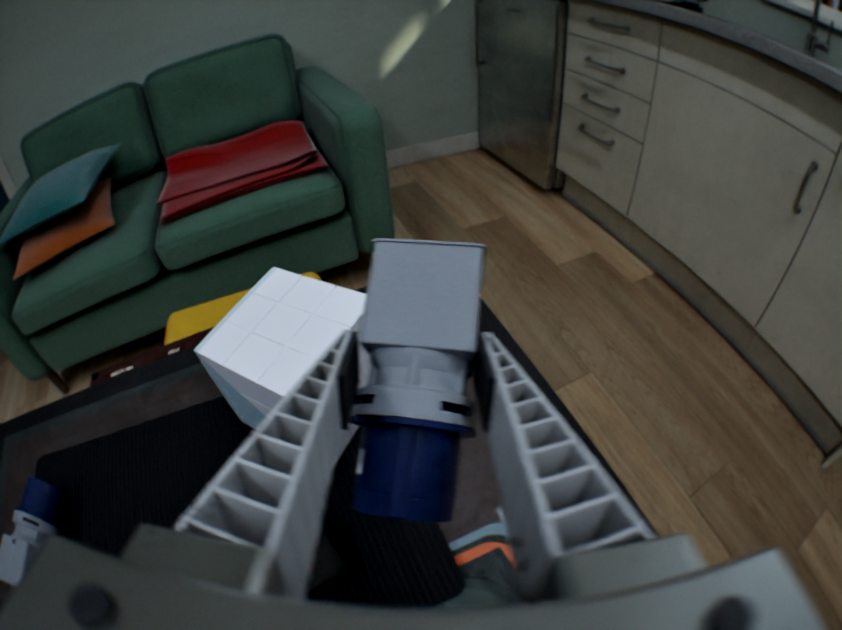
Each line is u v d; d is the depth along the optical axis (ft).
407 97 5.902
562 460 0.307
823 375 2.454
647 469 2.916
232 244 3.398
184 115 3.920
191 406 1.092
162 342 4.223
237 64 3.851
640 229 4.571
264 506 0.235
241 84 3.982
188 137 4.057
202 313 2.307
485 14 5.035
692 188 3.414
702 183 3.274
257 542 0.253
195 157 3.781
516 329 4.056
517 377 0.413
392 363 0.476
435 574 0.769
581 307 4.205
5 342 2.786
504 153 6.185
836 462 2.499
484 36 5.316
